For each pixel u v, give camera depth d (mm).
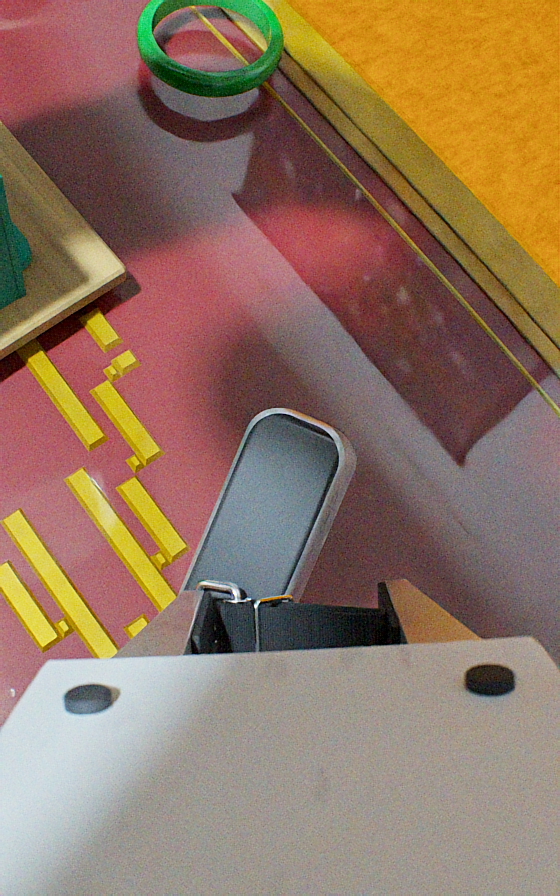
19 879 72
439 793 83
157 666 118
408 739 94
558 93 650
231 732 98
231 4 417
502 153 621
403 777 86
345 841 76
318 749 93
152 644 191
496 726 95
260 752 93
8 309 338
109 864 74
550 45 667
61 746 96
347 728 97
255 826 79
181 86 392
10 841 78
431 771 87
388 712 100
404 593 215
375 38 643
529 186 614
